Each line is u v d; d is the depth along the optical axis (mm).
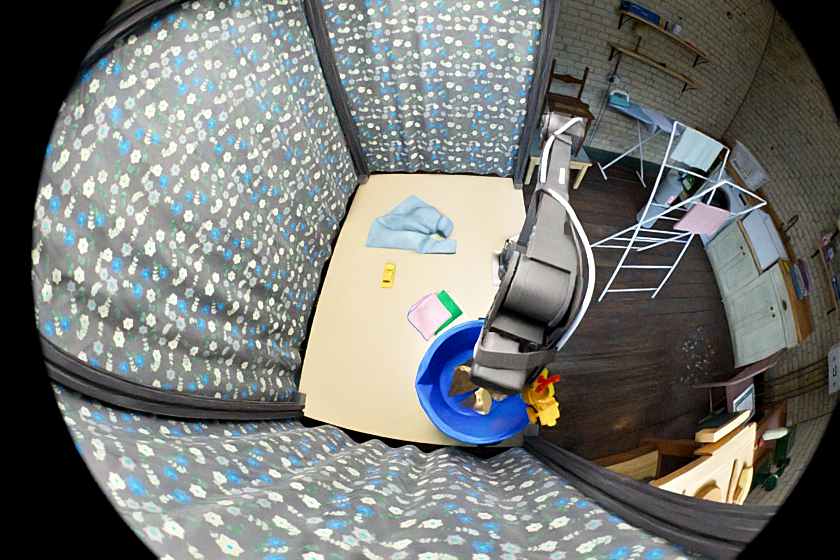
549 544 141
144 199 195
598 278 1735
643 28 960
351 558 106
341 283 871
